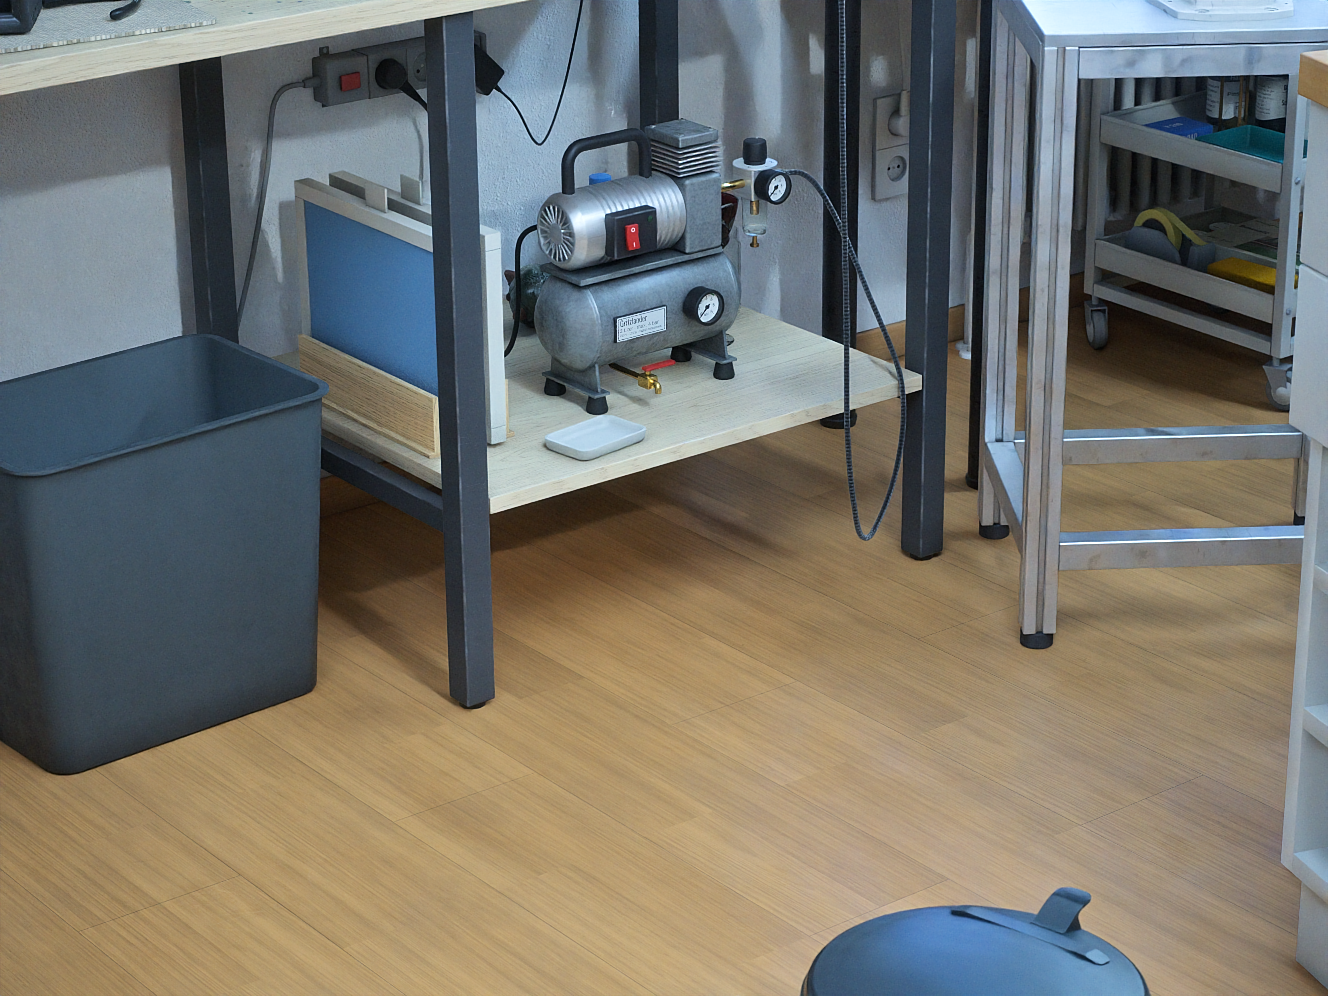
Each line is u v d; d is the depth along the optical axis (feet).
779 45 14.951
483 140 14.050
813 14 15.025
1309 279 9.418
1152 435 13.642
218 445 11.681
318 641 12.842
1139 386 15.553
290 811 11.464
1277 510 14.042
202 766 11.807
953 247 16.052
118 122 12.896
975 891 10.863
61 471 11.256
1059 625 12.915
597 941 10.572
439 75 11.299
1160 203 16.388
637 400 12.948
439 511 12.063
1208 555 12.589
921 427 13.297
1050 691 12.336
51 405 12.189
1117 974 6.509
